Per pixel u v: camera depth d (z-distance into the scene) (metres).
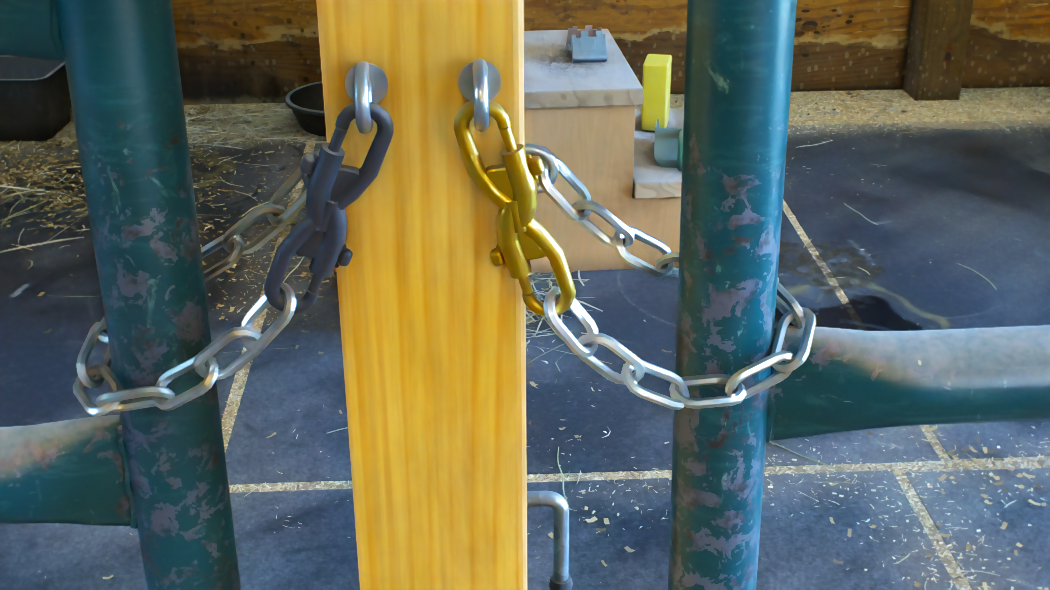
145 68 0.592
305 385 2.456
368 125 0.553
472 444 0.662
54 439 0.685
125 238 0.621
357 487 0.670
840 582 1.911
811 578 1.920
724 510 0.705
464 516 0.681
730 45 0.598
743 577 0.729
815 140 3.733
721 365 0.668
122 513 0.711
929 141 3.718
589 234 2.882
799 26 4.069
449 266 0.619
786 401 0.701
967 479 2.154
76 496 0.697
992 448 2.240
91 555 1.983
